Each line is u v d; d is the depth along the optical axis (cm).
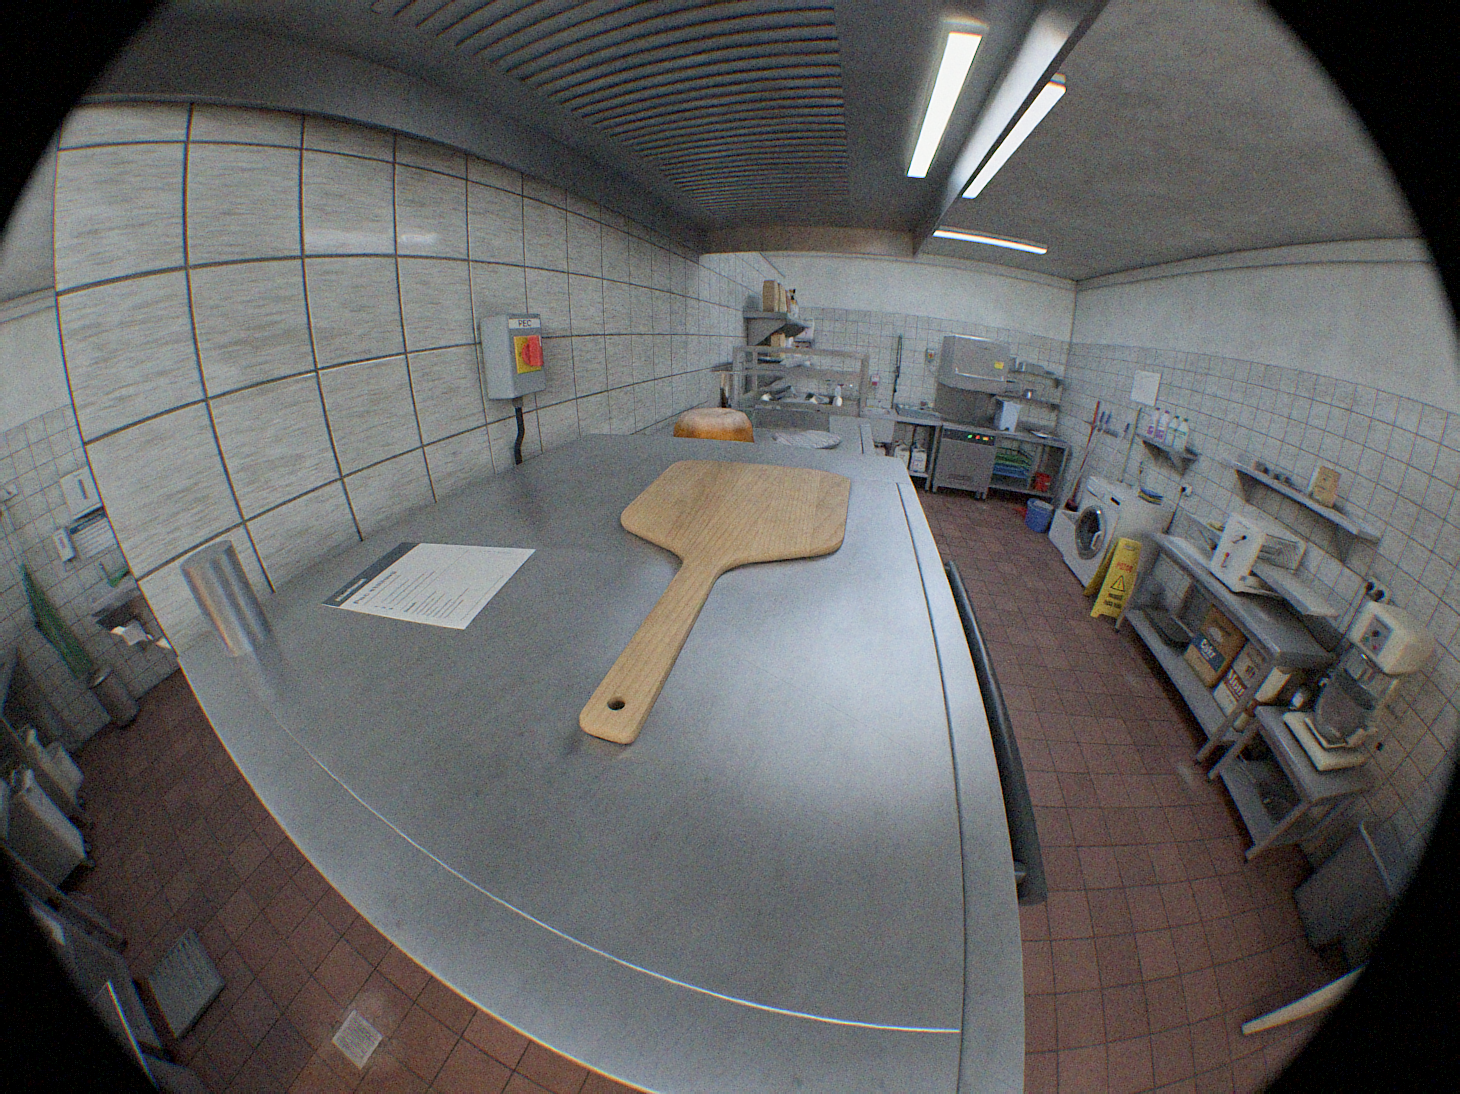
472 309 61.1
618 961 12.8
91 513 103.4
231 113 14.5
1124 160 105.3
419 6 18.6
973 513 424.2
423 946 11.7
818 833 18.4
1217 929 56.8
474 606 35.7
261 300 28.6
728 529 47.7
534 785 20.6
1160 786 123.0
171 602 24.2
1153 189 115.6
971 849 16.4
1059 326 390.1
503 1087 54.7
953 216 267.8
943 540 363.8
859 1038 9.5
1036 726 172.6
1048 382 424.7
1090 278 326.9
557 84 42.8
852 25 29.9
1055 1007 63.7
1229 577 131.8
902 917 14.0
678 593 36.2
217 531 29.4
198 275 20.4
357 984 68.9
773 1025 10.4
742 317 224.6
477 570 41.5
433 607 35.2
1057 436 422.9
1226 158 59.7
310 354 37.0
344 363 42.1
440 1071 53.7
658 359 134.2
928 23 26.2
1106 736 157.4
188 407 23.9
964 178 58.6
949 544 356.5
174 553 24.4
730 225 137.9
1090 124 92.3
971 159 52.6
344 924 85.8
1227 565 134.2
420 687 26.4
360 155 32.3
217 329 24.7
